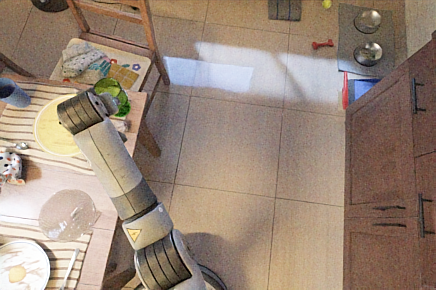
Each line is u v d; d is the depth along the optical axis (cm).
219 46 199.3
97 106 49.1
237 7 209.3
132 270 151.0
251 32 203.6
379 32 207.0
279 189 172.3
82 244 89.8
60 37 196.7
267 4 211.1
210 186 171.3
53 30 198.1
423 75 110.6
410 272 101.9
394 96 128.0
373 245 126.6
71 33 197.9
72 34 197.7
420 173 104.3
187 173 173.0
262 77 193.6
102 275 87.8
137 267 46.9
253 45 200.5
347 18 209.3
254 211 168.1
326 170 176.8
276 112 186.6
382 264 118.4
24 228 90.5
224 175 173.5
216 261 159.6
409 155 111.7
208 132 181.0
